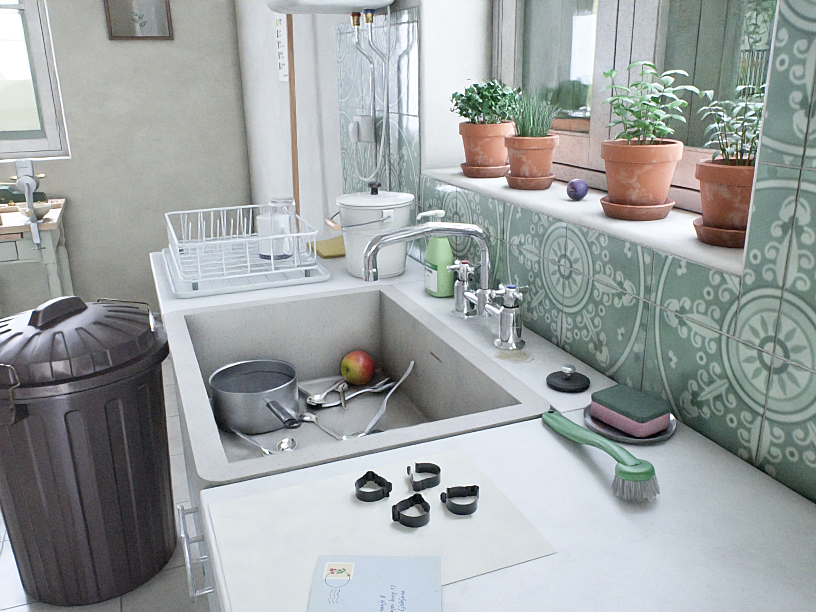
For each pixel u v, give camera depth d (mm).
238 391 1387
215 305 1409
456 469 815
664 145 998
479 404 1092
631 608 602
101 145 3606
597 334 1067
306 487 785
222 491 782
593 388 1015
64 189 3602
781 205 736
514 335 1156
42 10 3410
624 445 861
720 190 864
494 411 944
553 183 1391
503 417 927
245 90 3674
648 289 947
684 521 716
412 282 1537
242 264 1580
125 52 3527
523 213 1223
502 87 1450
